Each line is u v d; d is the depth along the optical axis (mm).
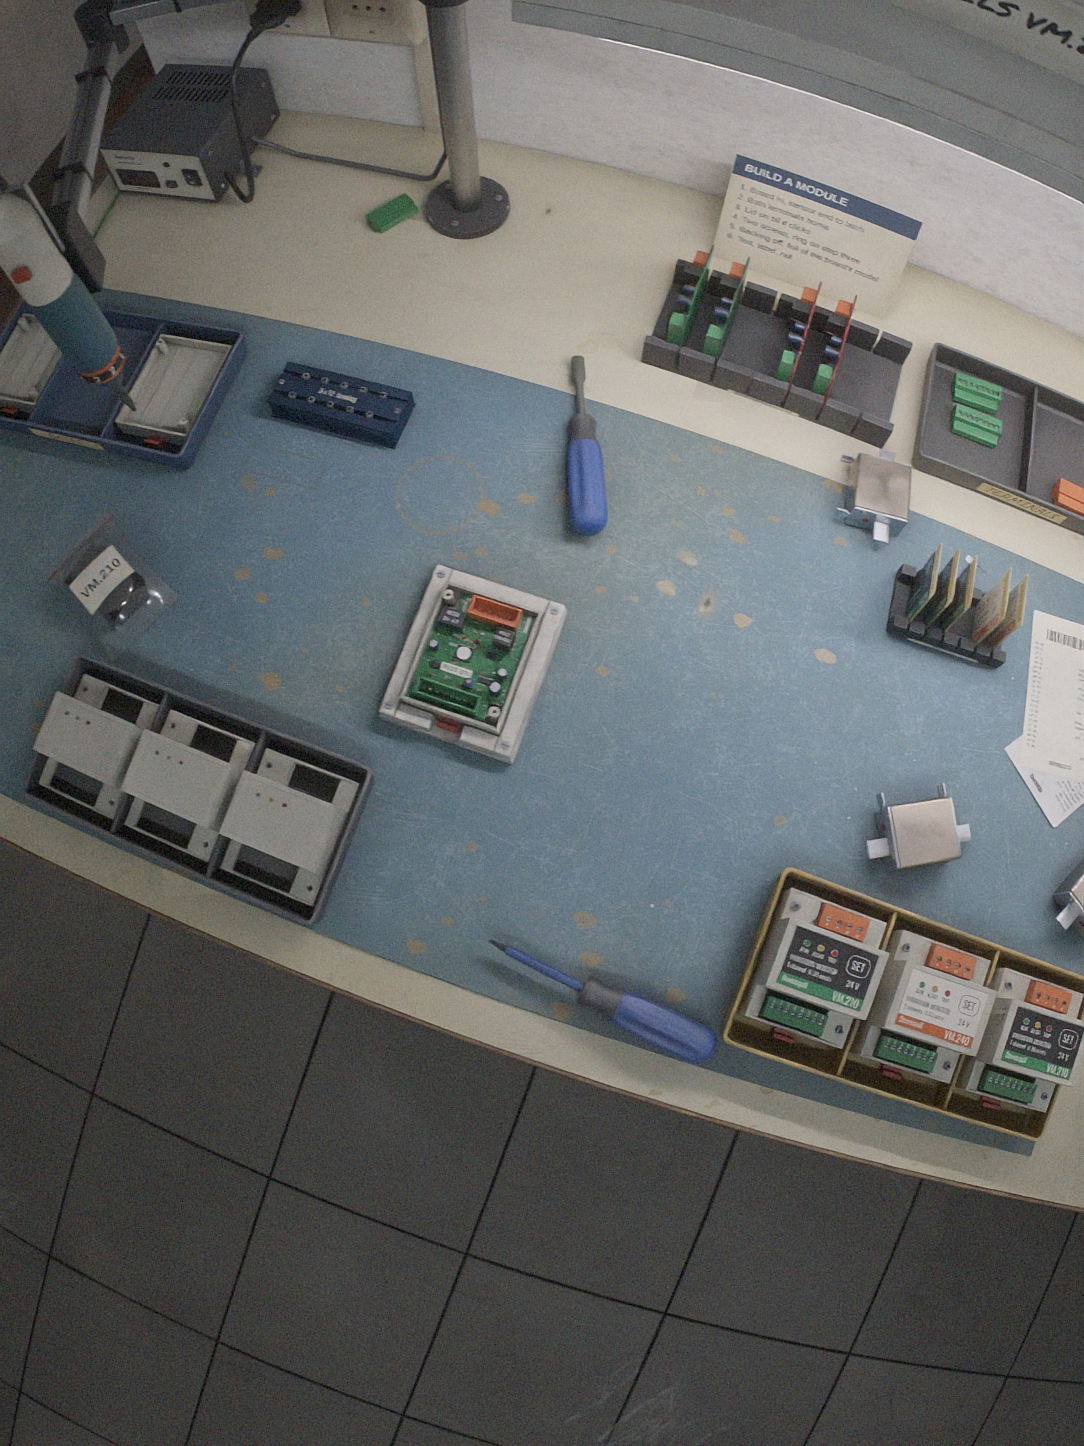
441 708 697
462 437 768
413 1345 1434
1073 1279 1433
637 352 786
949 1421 1381
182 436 747
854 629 735
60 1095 1517
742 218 761
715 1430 1395
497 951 688
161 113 767
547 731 720
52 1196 1478
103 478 766
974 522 756
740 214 758
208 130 758
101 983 1559
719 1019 678
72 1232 1465
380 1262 1466
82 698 706
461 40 605
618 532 751
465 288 801
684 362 761
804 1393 1407
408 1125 1515
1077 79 355
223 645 734
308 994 1559
